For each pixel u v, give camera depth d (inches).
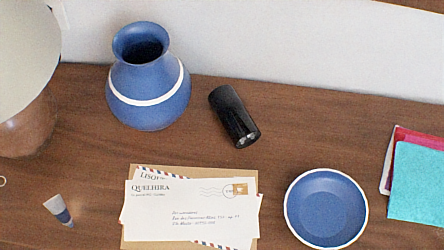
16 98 24.88
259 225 32.99
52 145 35.60
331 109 37.59
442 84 36.73
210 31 35.22
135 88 30.98
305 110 37.49
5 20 22.14
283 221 33.15
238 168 35.03
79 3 33.77
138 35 31.22
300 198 33.58
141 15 34.43
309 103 37.80
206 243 32.23
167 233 32.45
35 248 31.75
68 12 34.73
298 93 38.23
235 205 33.52
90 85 38.26
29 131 30.99
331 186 33.94
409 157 34.27
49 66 26.39
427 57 34.20
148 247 32.03
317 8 31.72
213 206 33.46
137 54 35.34
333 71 37.50
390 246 32.23
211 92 36.03
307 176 33.59
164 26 35.26
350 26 32.76
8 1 22.00
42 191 33.77
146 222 32.78
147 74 30.41
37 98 30.83
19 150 31.61
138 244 32.11
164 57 30.74
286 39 34.97
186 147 35.76
